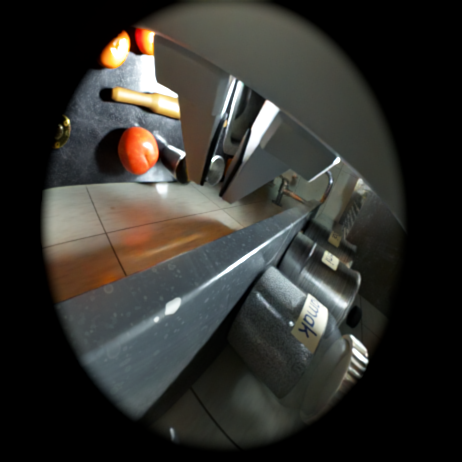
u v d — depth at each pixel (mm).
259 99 938
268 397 150
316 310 117
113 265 208
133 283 56
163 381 78
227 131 587
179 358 80
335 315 166
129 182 400
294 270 193
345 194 878
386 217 307
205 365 138
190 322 71
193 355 97
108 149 330
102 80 264
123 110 320
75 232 221
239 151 69
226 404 135
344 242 262
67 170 281
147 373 60
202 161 68
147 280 59
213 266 78
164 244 277
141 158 326
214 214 433
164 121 402
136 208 329
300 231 245
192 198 464
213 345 125
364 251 343
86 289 168
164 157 419
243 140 69
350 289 166
